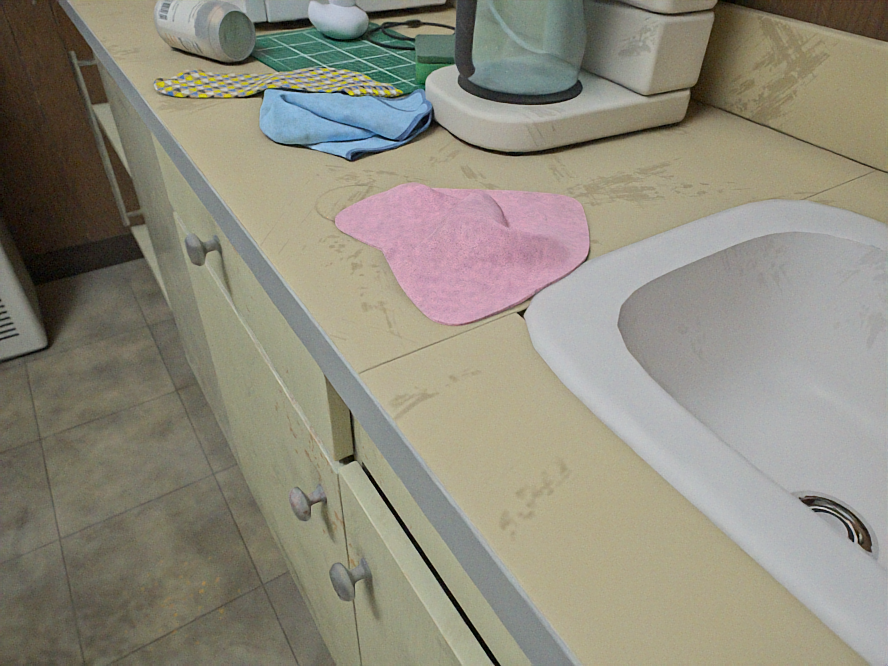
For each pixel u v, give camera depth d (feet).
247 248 1.531
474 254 1.354
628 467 0.981
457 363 1.157
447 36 2.503
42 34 5.210
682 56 1.950
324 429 1.710
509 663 1.278
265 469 3.058
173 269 3.872
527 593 0.816
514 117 1.815
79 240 6.257
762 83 2.111
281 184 1.697
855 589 0.809
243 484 4.479
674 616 0.796
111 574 3.917
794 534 0.870
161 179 3.013
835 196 1.756
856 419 1.629
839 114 1.940
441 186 1.720
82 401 5.053
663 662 0.752
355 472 1.721
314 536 2.451
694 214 1.644
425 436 1.016
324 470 1.885
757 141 2.055
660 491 0.947
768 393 1.716
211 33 2.367
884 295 1.536
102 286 6.281
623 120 1.980
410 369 1.140
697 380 1.667
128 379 5.266
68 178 5.901
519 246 1.341
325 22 2.691
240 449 3.748
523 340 1.215
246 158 1.818
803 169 1.892
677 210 1.658
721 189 1.766
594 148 1.963
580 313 1.251
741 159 1.935
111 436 4.781
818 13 1.958
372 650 2.185
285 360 1.847
